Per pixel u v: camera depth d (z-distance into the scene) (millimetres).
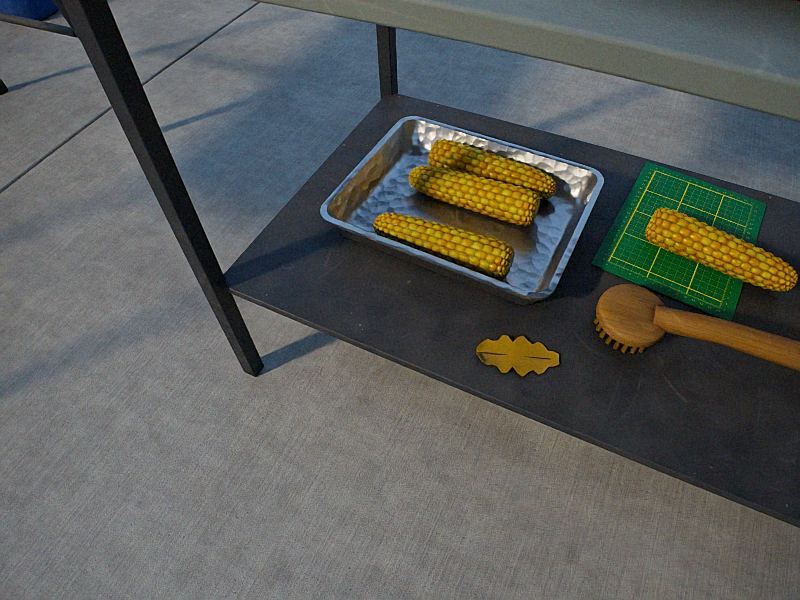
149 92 1364
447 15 256
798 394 563
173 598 650
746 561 653
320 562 674
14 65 1497
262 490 732
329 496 725
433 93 1311
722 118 1223
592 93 1295
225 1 1684
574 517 697
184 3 1690
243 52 1471
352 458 757
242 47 1489
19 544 692
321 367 849
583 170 731
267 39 1512
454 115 891
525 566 663
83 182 1151
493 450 758
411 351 614
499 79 1342
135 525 706
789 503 494
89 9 398
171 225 590
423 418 791
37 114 1328
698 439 537
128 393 830
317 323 641
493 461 748
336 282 679
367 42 1479
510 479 732
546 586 648
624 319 584
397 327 634
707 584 640
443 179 729
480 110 1261
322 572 666
